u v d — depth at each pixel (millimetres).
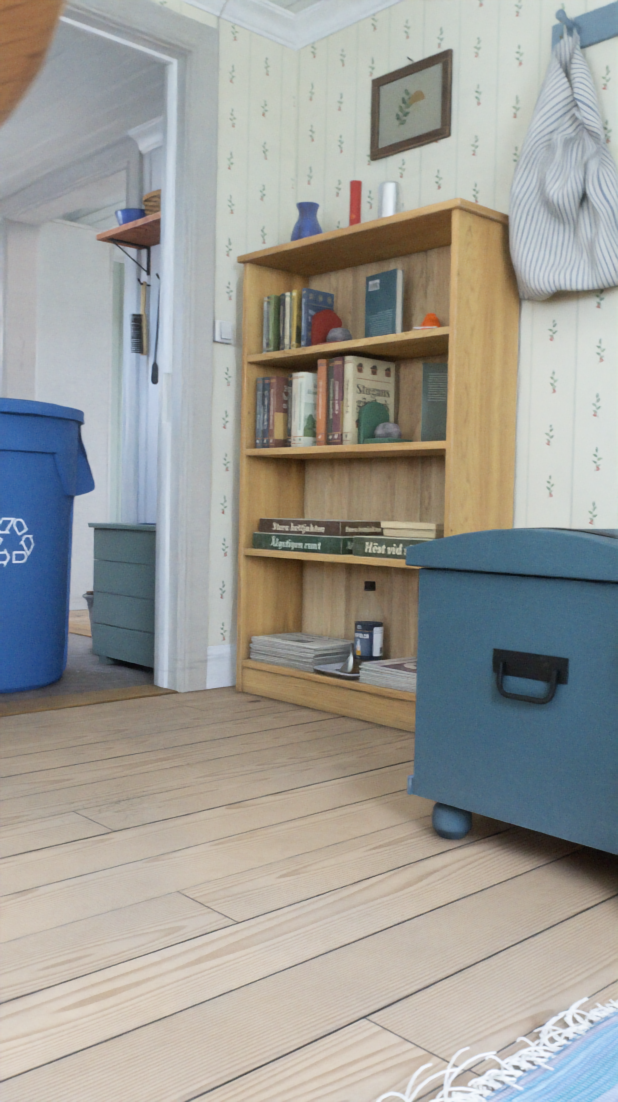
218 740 2418
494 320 2511
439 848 1679
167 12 2851
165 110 3009
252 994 1162
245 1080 986
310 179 3172
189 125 2934
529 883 1529
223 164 3037
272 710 2785
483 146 2674
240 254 3101
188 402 2975
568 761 1514
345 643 2927
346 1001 1150
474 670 1642
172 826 1766
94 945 1280
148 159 3835
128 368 3936
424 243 2721
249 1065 1012
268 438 2978
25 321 4786
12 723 2549
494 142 2647
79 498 5205
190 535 3008
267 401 2976
